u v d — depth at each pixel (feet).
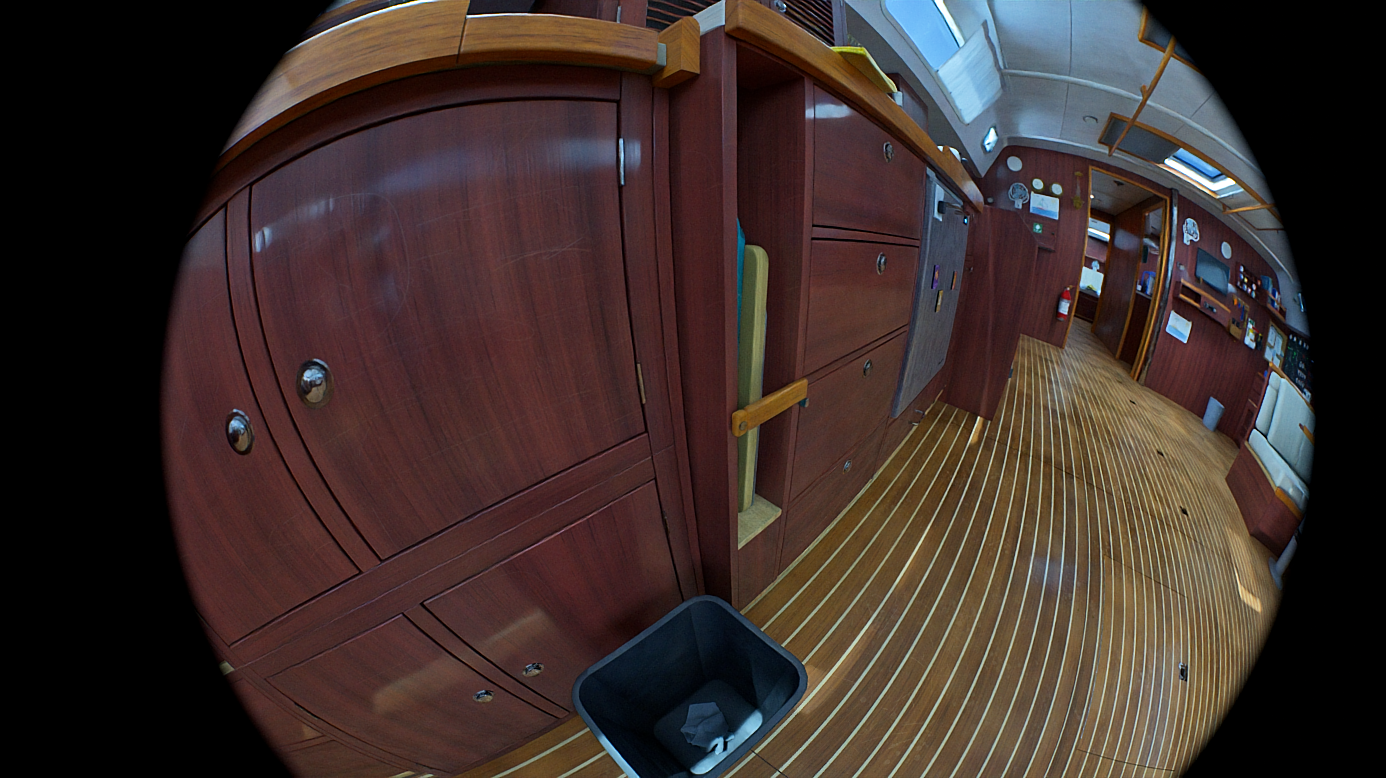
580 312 0.797
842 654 1.789
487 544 0.787
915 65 2.701
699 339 1.016
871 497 3.055
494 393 0.700
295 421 0.312
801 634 1.942
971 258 3.455
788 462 1.485
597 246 0.758
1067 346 8.279
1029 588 1.929
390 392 0.500
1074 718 0.860
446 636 0.713
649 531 1.286
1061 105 2.987
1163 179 2.578
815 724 1.396
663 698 1.358
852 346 1.549
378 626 0.515
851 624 1.976
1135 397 5.037
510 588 0.880
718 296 0.889
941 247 2.080
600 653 1.326
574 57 0.409
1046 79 2.427
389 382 0.493
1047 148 5.475
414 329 0.507
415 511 0.602
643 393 1.022
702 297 0.935
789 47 0.575
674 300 0.995
